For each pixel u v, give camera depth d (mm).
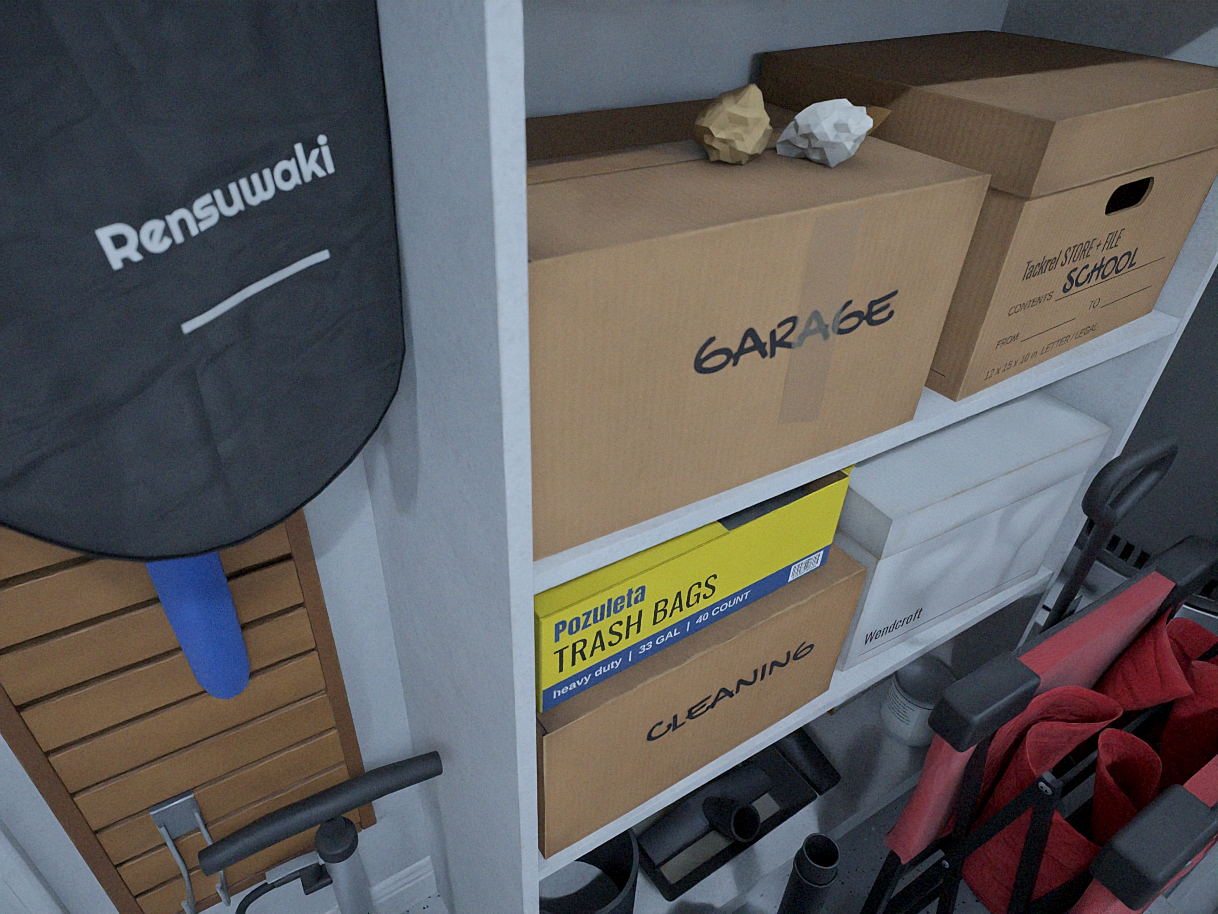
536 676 702
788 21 872
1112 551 1450
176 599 755
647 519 633
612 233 497
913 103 727
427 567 768
